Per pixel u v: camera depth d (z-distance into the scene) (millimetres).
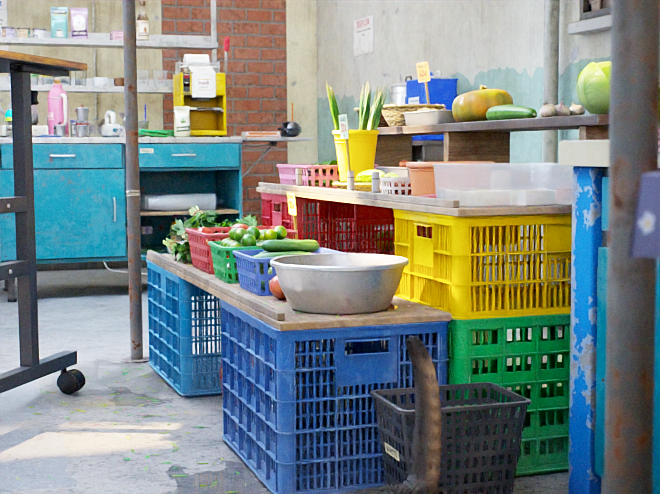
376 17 6746
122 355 4290
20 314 3377
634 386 1101
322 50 7732
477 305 2763
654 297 1103
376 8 6741
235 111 7702
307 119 7876
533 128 2990
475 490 2362
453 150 3451
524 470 2657
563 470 2704
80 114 5924
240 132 7722
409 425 2490
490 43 5348
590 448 2400
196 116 6362
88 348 4448
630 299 1094
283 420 2453
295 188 3712
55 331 4877
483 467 2355
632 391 1101
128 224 4128
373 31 6795
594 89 2723
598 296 2354
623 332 1100
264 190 4071
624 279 1095
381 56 6690
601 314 2345
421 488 1735
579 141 2357
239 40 7668
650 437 1112
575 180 2412
